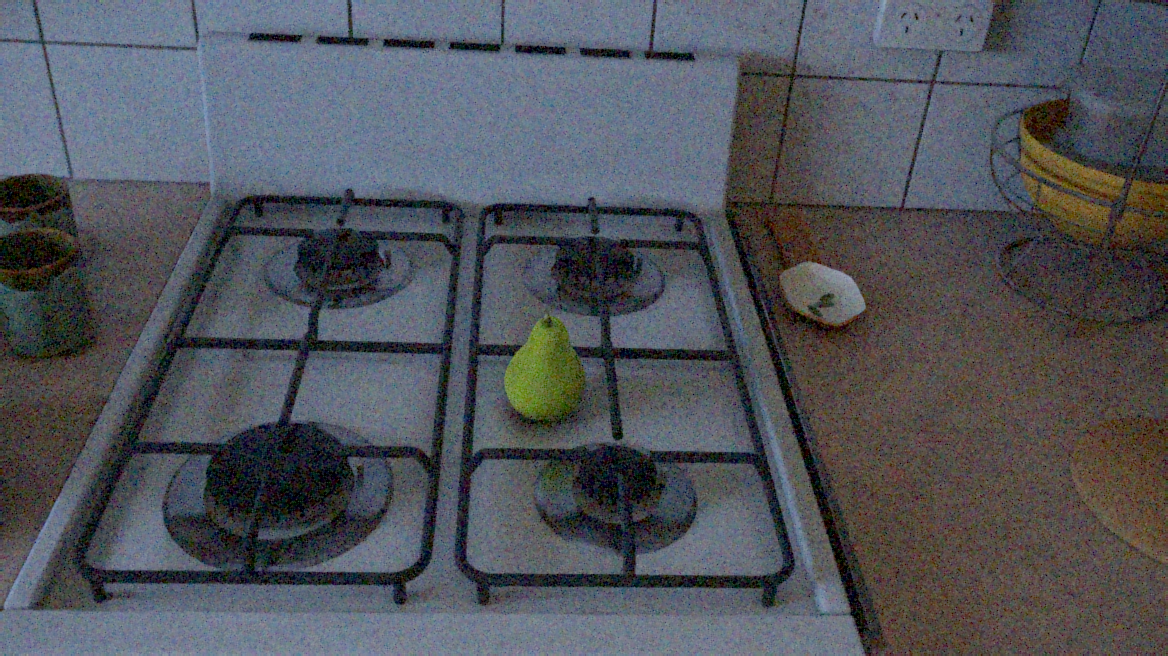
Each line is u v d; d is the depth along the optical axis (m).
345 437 0.851
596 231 1.075
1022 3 1.152
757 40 1.160
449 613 0.703
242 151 1.122
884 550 0.817
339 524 0.773
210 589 0.721
